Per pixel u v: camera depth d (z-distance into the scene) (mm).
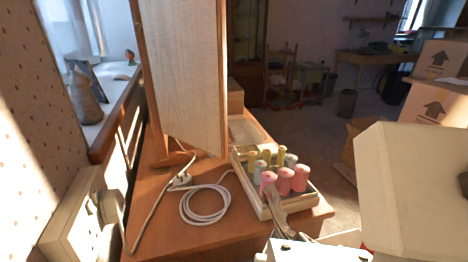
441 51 1441
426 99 1110
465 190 52
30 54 279
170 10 429
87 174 355
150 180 657
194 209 557
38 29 303
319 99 3138
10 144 228
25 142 250
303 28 3101
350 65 3606
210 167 713
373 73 3811
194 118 517
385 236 54
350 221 1386
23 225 231
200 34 406
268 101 3349
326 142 2256
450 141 59
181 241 478
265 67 2887
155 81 556
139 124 945
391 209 54
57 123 320
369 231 61
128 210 617
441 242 50
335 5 3067
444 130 60
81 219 290
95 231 326
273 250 132
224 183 644
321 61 3387
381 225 56
